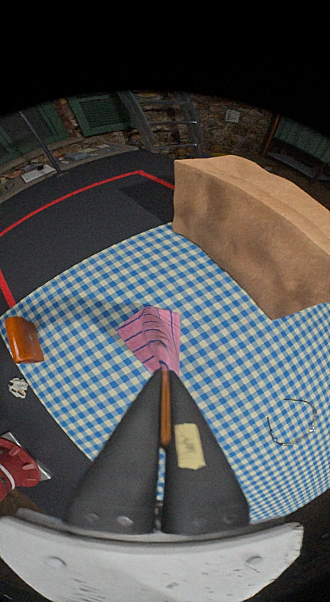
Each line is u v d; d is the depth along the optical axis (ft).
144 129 1.093
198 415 0.307
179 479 0.207
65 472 1.409
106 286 1.387
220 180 0.528
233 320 1.313
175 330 1.329
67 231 1.430
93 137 1.627
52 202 1.461
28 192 1.511
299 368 1.264
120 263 1.381
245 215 0.657
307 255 0.570
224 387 1.314
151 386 0.366
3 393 1.457
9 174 1.975
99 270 1.393
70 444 1.403
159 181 1.368
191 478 0.205
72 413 1.398
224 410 1.312
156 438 0.269
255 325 1.299
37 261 1.447
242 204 0.600
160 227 1.359
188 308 1.339
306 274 0.669
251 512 1.256
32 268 1.449
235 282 1.312
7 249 1.486
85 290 1.399
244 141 1.981
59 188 1.467
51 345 1.415
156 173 1.372
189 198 0.822
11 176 2.083
